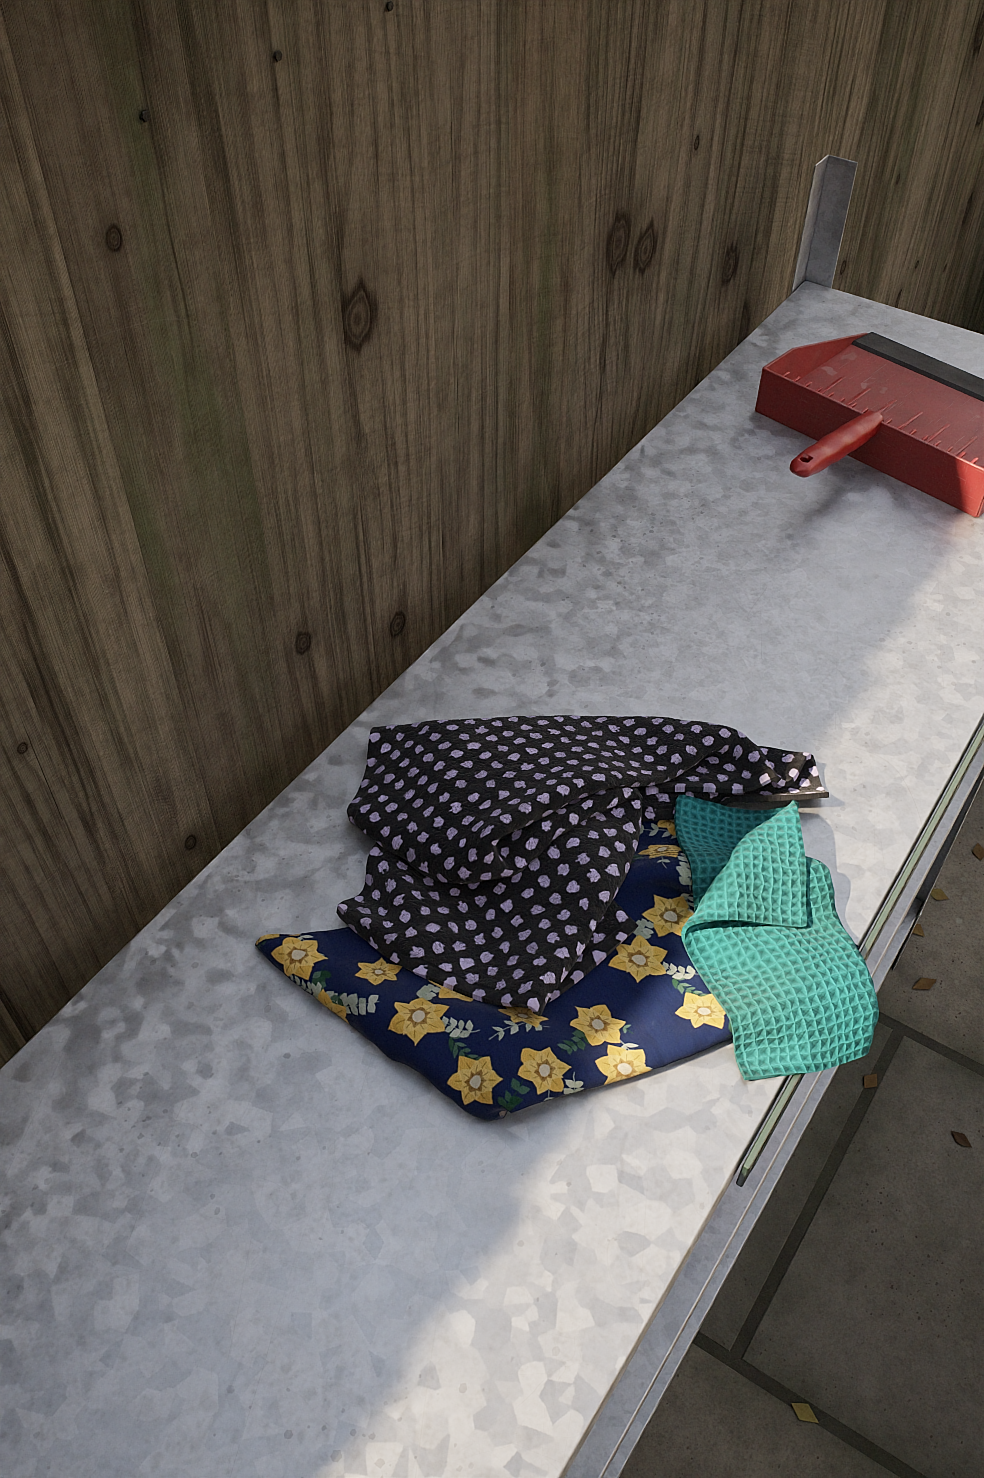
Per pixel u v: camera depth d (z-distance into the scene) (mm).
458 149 829
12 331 585
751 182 1278
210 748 888
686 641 974
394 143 765
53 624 698
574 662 958
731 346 1433
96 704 758
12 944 788
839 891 812
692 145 1134
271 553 852
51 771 740
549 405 1102
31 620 684
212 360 709
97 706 759
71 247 600
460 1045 708
